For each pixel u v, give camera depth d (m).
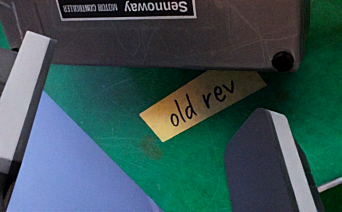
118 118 0.257
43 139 0.292
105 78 0.245
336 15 0.177
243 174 0.108
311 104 0.203
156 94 0.236
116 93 0.247
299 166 0.097
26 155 0.278
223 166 0.245
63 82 0.260
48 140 0.295
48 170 0.284
